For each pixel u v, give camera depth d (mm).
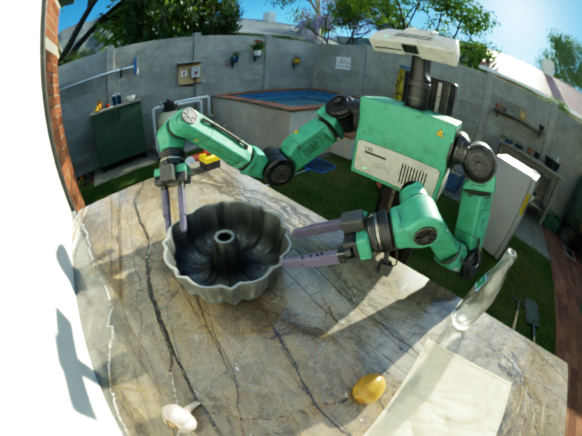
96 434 110
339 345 378
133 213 661
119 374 261
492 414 189
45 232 307
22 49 148
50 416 63
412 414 246
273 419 257
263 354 357
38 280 206
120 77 2451
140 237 573
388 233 343
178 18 3828
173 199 741
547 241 1821
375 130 547
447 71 2976
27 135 256
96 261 471
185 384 286
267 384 310
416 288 486
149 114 3144
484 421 184
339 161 3119
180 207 478
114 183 2376
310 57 4801
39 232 273
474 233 441
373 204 2272
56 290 267
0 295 87
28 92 236
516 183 1319
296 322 418
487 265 1545
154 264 501
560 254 1581
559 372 177
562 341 703
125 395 231
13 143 184
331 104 612
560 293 1104
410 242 345
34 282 189
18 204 196
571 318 823
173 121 443
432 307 438
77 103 2106
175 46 2818
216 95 3690
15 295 120
